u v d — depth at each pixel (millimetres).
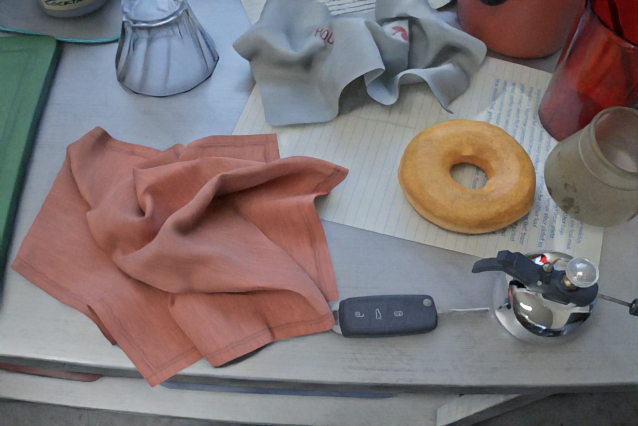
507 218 505
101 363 476
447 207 500
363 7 625
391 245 524
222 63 591
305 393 1116
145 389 1145
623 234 536
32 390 1131
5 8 619
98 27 607
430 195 503
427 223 532
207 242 487
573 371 486
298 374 479
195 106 571
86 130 558
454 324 499
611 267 523
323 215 532
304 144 558
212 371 478
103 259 508
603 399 1358
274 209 512
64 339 482
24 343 478
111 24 609
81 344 481
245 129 562
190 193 524
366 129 566
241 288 471
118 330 474
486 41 600
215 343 467
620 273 521
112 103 570
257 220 521
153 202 502
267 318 492
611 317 505
